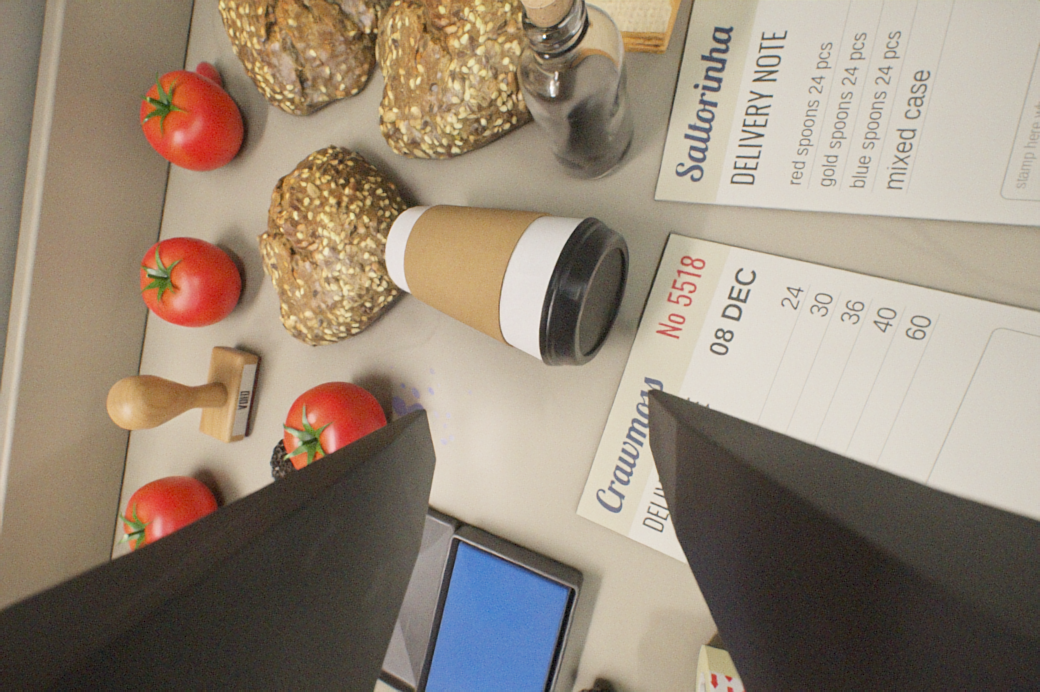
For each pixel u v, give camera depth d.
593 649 0.220
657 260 0.207
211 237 0.309
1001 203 0.163
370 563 0.050
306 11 0.238
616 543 0.216
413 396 0.254
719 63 0.195
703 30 0.197
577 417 0.222
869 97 0.176
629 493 0.210
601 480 0.215
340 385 0.234
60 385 0.294
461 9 0.196
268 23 0.238
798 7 0.184
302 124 0.280
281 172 0.286
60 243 0.276
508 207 0.233
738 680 0.167
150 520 0.267
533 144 0.228
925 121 0.170
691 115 0.199
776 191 0.188
